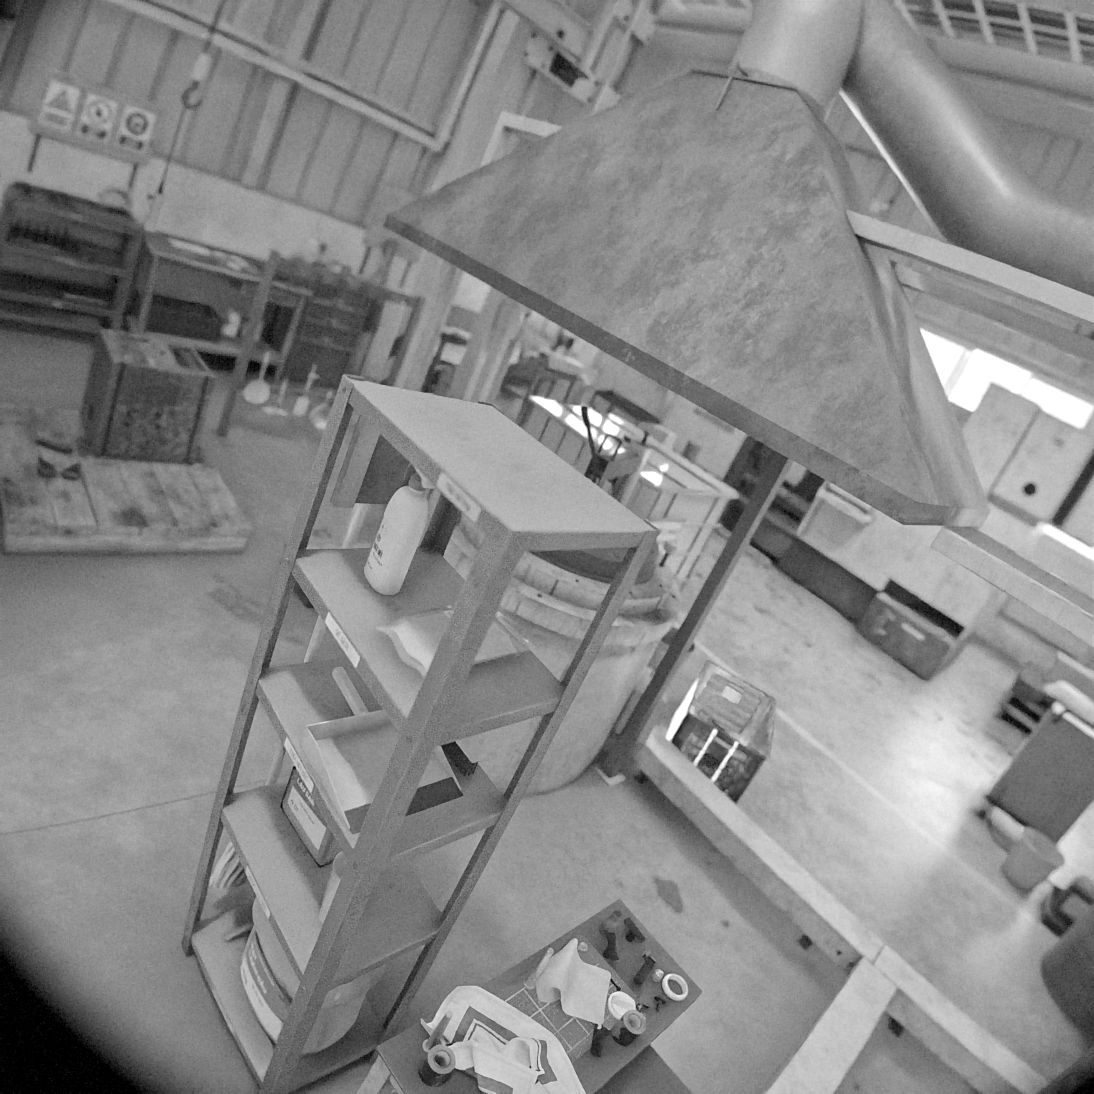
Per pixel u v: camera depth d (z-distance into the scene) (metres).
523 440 1.250
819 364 1.674
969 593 5.814
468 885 1.314
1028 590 1.597
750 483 7.834
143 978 1.425
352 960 1.208
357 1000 1.381
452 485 0.924
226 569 3.088
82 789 1.799
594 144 2.388
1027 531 5.547
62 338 4.481
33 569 2.471
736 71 2.216
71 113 4.075
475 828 1.207
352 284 4.398
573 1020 1.167
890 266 2.284
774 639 5.263
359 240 6.087
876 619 6.147
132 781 1.912
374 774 1.194
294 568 1.200
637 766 3.117
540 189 2.436
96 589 2.559
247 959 1.410
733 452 7.233
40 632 2.224
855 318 1.673
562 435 3.944
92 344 4.629
